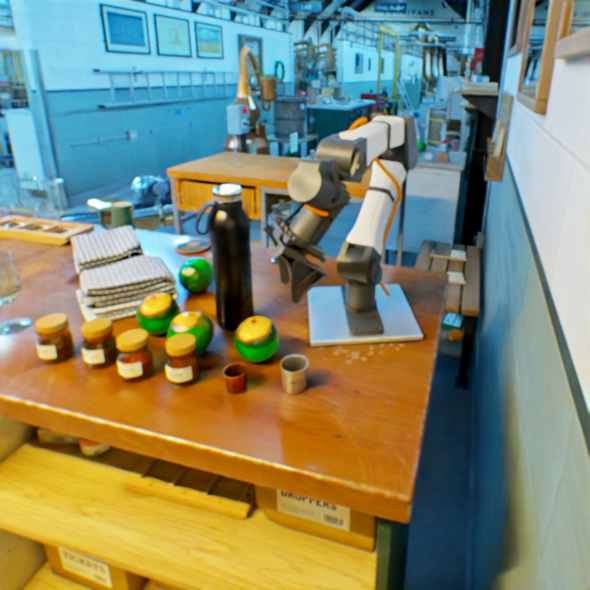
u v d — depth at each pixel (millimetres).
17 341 812
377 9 8442
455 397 2088
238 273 832
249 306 873
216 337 851
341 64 10319
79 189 4520
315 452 607
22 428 1088
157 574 835
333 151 730
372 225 896
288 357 731
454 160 3022
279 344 838
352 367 783
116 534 900
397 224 3085
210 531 914
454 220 2980
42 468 1036
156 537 898
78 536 893
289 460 592
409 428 655
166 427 636
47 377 724
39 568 1180
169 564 851
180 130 5965
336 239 3952
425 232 3054
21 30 3865
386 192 918
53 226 1298
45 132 4128
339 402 699
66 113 4280
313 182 656
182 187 2020
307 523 905
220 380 736
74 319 888
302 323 910
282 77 8694
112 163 4898
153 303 823
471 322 2052
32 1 3840
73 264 1123
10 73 10981
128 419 647
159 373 746
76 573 1138
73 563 1127
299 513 901
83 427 653
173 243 1281
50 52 4052
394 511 557
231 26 6872
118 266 978
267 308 961
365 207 919
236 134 4056
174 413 662
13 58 10684
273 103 5361
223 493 979
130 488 989
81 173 4522
